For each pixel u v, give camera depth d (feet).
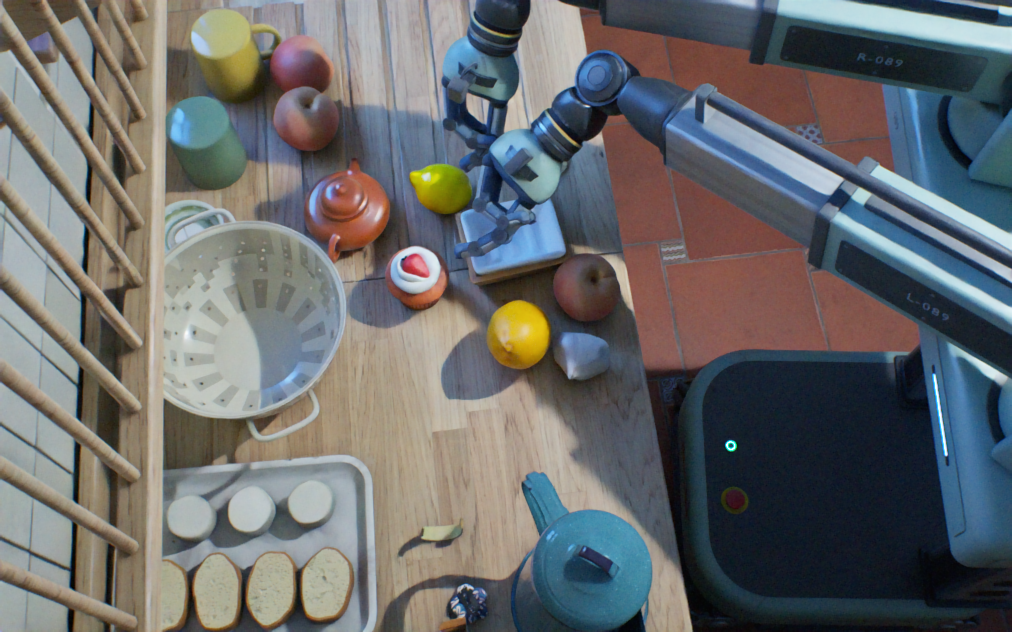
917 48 3.435
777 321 7.512
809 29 3.478
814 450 6.248
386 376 4.150
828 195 3.360
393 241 4.387
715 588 5.967
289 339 4.166
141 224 2.477
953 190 3.787
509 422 4.080
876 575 5.962
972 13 3.405
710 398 6.371
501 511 3.942
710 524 6.067
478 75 3.919
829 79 8.343
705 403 6.358
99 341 4.023
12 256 3.484
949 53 3.419
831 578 5.952
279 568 3.775
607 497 3.967
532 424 4.078
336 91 4.680
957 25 3.400
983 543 3.315
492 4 3.743
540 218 4.335
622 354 4.197
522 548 3.888
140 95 2.636
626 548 3.216
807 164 3.430
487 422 4.079
